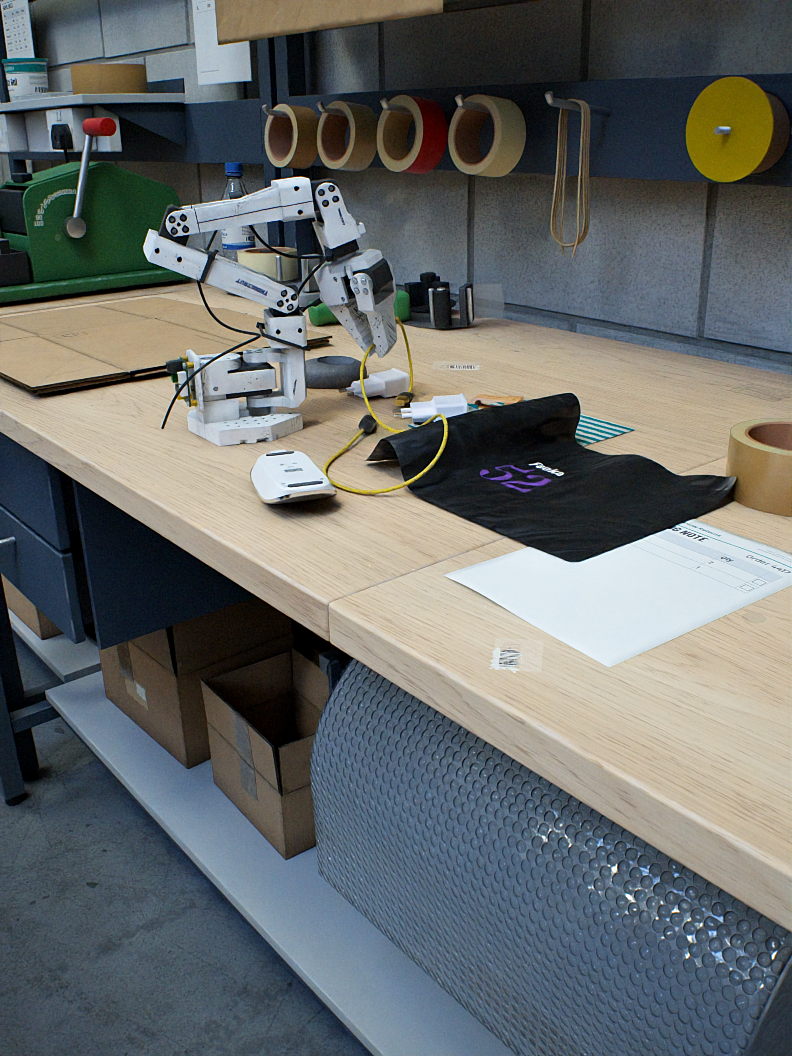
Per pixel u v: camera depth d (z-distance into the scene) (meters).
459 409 0.943
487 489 0.779
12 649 1.785
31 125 2.249
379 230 1.755
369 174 1.736
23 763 1.868
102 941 1.510
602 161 1.261
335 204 0.866
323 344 1.314
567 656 0.540
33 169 2.947
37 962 1.470
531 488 0.780
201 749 1.601
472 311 1.388
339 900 1.320
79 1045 1.332
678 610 0.588
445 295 1.366
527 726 0.485
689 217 1.263
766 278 1.201
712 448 0.879
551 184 1.424
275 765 1.329
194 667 1.542
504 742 0.503
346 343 1.318
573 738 0.468
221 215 0.845
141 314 1.478
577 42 1.321
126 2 2.246
